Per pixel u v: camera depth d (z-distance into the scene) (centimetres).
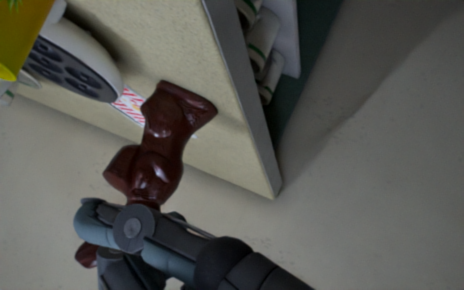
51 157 121.3
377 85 113.4
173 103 62.3
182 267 19.7
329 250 104.1
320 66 117.1
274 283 17.9
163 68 59.1
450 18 115.4
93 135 121.3
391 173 106.9
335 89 114.7
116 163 61.2
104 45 61.0
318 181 108.9
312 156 110.8
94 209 22.3
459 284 98.5
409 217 103.6
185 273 19.7
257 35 90.3
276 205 108.8
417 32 115.7
